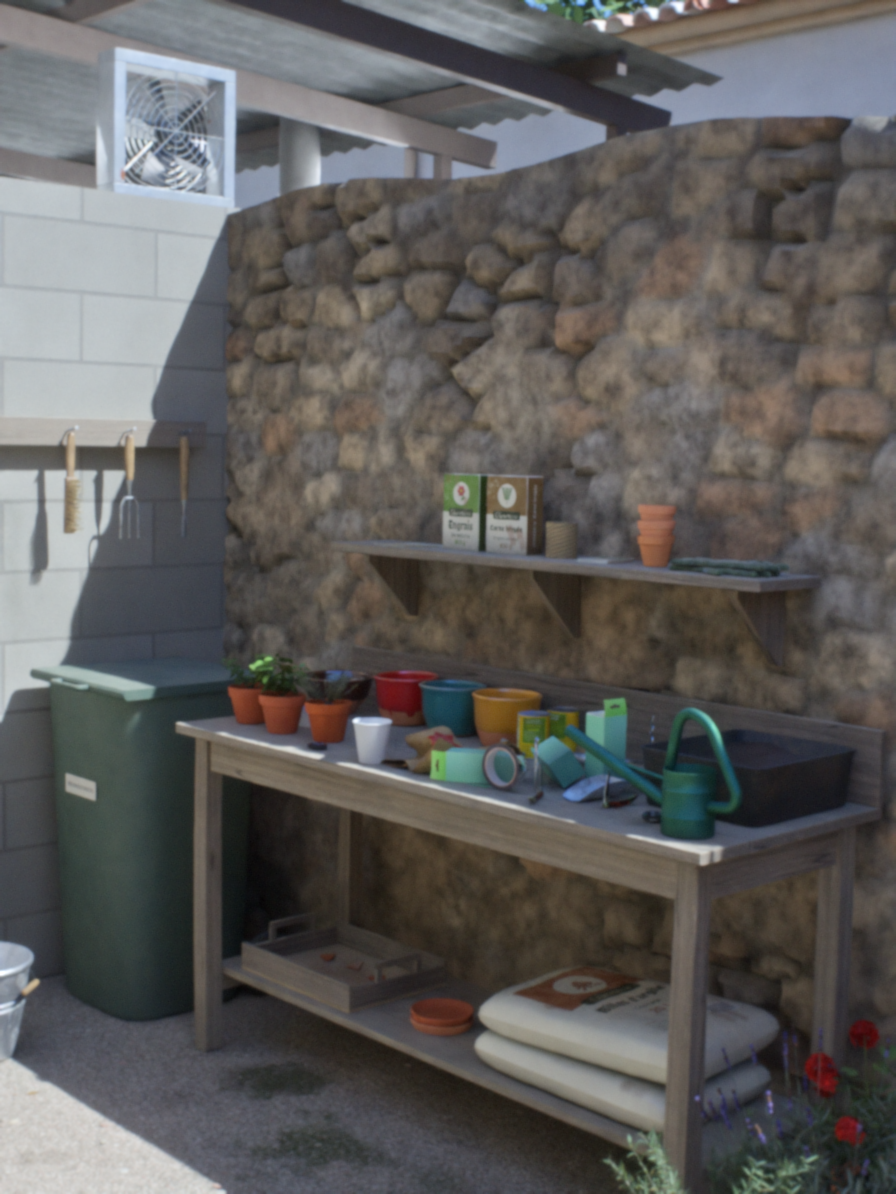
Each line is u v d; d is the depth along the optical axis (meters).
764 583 3.299
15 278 4.488
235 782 4.493
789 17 9.299
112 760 4.303
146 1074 4.024
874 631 3.355
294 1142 3.649
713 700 3.675
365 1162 3.555
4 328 4.478
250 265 4.890
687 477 3.695
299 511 4.746
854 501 3.378
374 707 4.444
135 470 4.803
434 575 4.330
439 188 4.261
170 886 4.381
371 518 4.522
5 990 4.029
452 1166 3.544
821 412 3.413
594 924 3.981
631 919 3.866
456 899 4.326
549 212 3.964
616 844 3.048
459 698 3.972
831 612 3.417
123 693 4.197
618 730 3.408
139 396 4.792
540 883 4.105
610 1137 3.213
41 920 4.703
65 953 4.594
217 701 4.416
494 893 4.224
